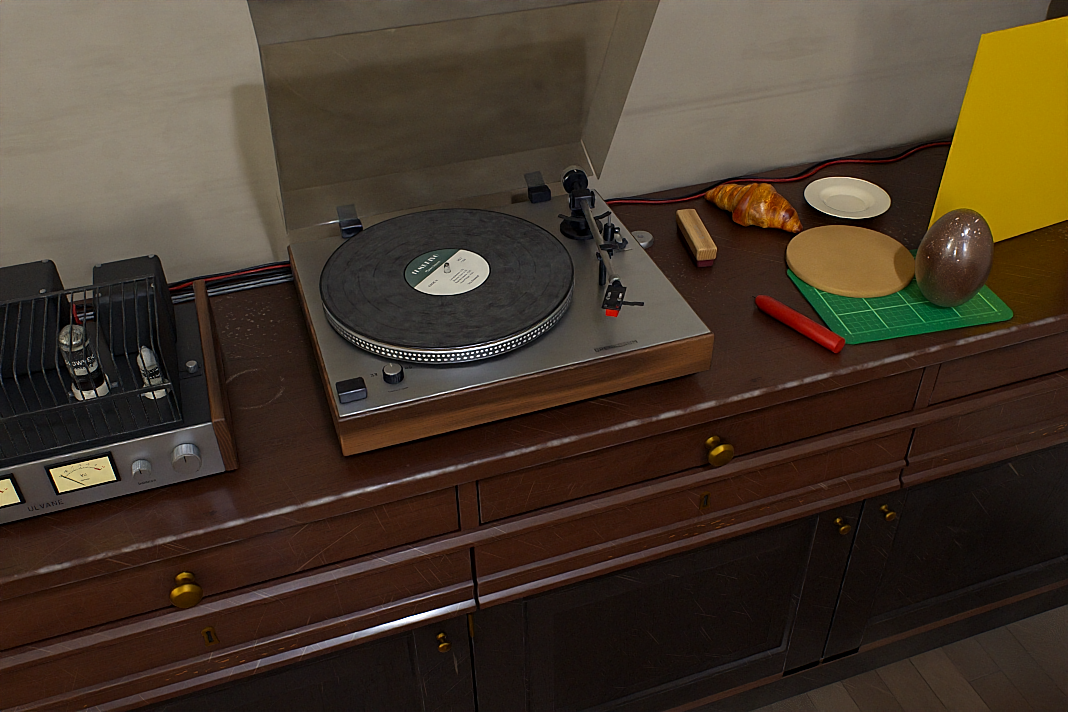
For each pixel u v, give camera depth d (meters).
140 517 1.019
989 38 1.165
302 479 1.058
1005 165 1.312
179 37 1.201
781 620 1.649
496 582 1.251
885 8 1.506
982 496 1.619
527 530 1.193
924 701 1.803
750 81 1.503
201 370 1.081
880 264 1.341
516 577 1.258
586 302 1.180
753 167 1.600
